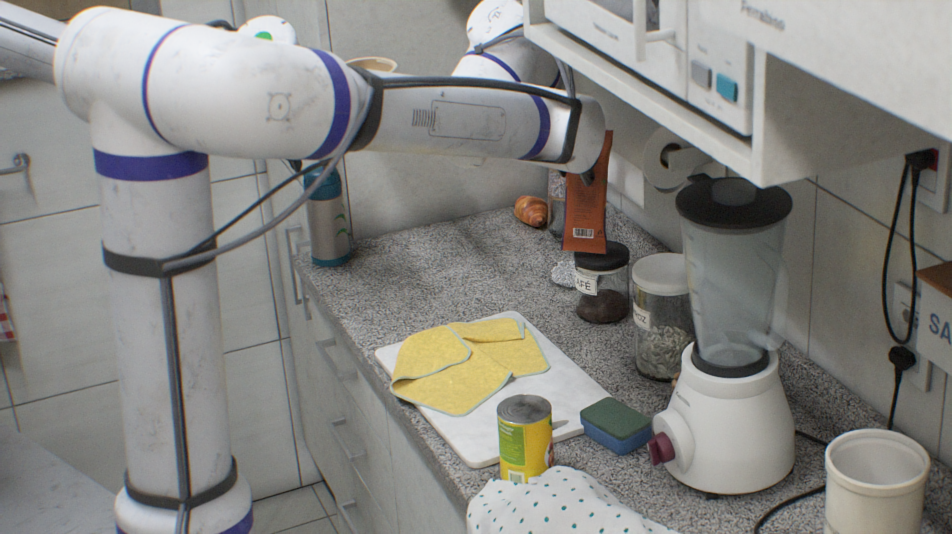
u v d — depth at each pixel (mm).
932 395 1793
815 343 2022
